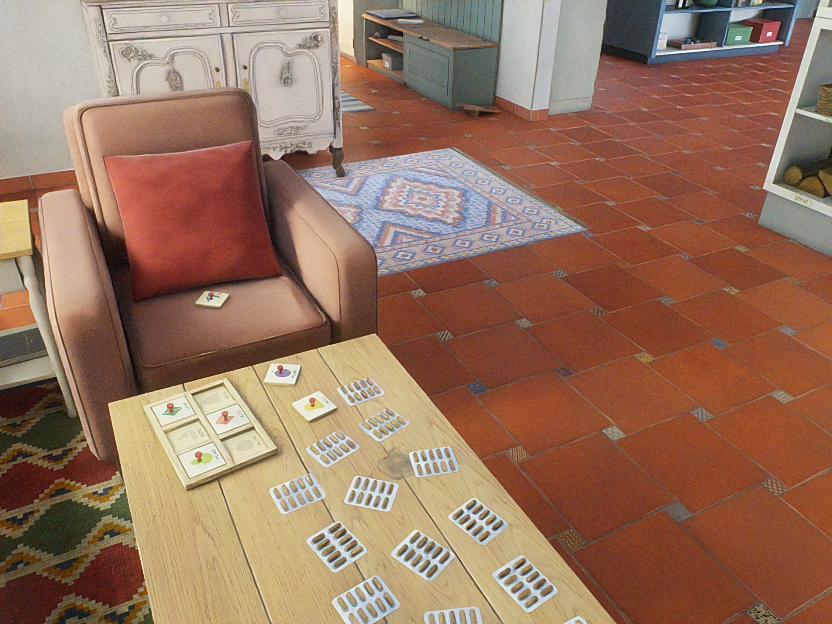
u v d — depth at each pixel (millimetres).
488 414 2102
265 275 1917
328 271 1746
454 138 4469
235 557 1095
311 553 1106
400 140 4404
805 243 3201
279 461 1282
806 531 1739
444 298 2698
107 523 1697
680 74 6328
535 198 3607
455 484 1244
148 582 1051
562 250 3093
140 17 2947
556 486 1852
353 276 1737
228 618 1003
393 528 1154
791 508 1807
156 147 1871
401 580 1067
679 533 1724
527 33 4659
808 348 2461
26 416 2029
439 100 5188
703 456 1967
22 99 3328
